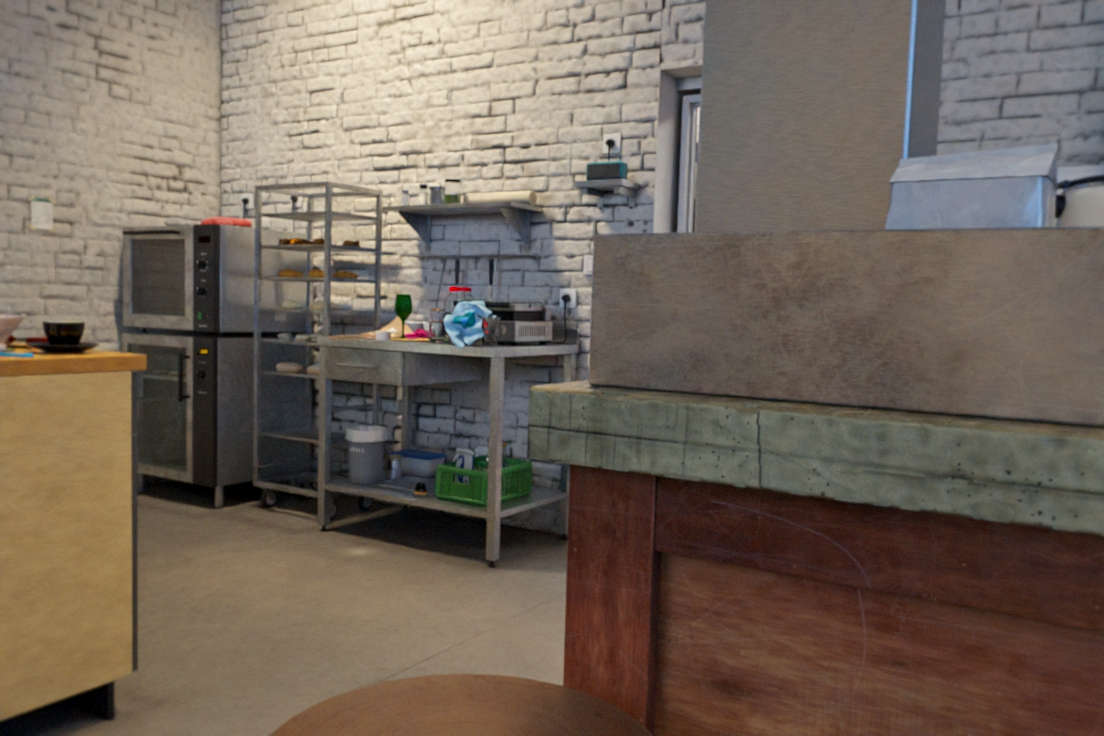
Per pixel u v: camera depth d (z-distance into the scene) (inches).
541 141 170.16
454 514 184.82
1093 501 25.54
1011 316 28.48
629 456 33.03
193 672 104.41
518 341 154.34
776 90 39.52
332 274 182.67
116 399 90.37
